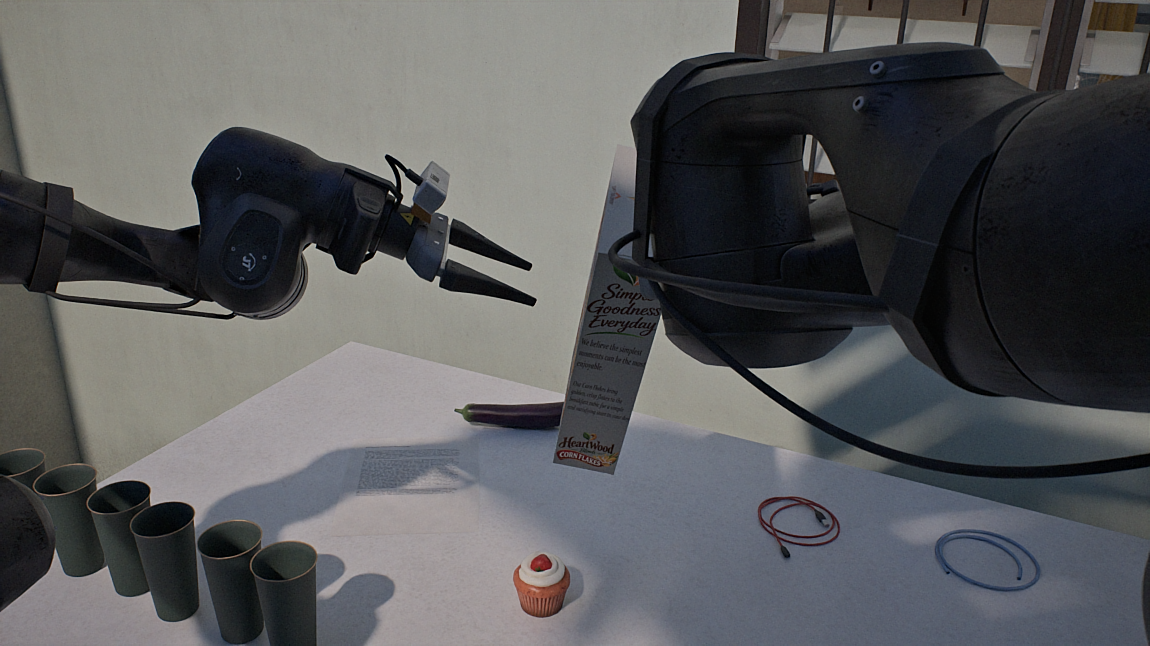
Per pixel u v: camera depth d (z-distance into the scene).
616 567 1.295
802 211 0.535
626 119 1.739
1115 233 0.254
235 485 1.463
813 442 1.786
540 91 1.801
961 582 1.281
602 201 1.820
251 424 1.642
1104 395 0.288
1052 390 0.305
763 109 0.451
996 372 0.318
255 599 1.127
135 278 0.961
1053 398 0.313
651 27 1.658
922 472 1.706
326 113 2.059
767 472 1.533
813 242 0.529
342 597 1.225
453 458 1.550
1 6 2.433
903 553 1.339
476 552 1.320
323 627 1.172
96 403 2.845
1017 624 1.205
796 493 1.477
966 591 1.264
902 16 1.471
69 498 1.196
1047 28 1.427
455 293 2.064
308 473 1.500
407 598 1.226
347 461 1.536
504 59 1.813
